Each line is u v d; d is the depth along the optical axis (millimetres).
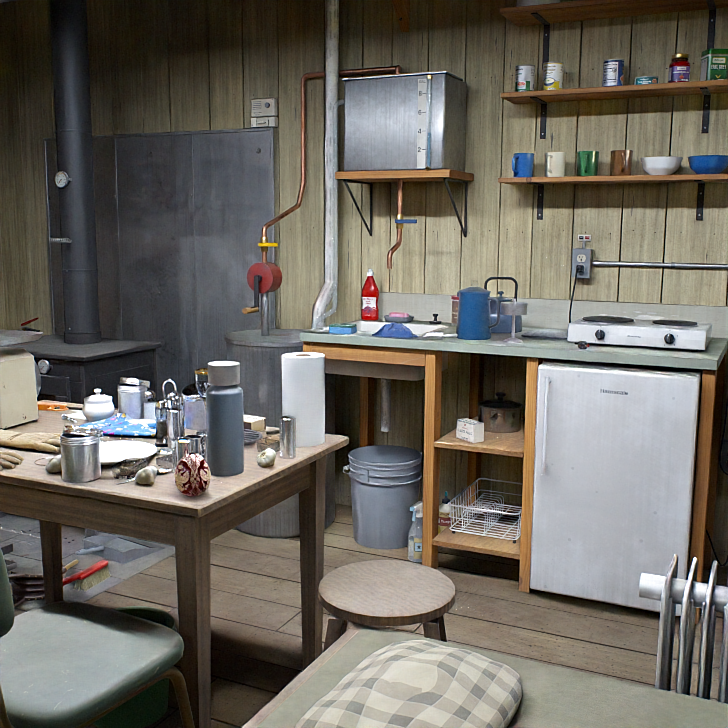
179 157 4249
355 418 4077
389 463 3828
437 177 3447
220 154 4147
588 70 3422
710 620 1753
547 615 3004
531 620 2965
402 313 3799
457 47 3631
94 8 4392
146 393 2524
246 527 3751
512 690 1618
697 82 3079
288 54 3967
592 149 3456
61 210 3843
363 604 2002
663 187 3363
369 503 3579
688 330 2951
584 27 3406
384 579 2144
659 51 3303
